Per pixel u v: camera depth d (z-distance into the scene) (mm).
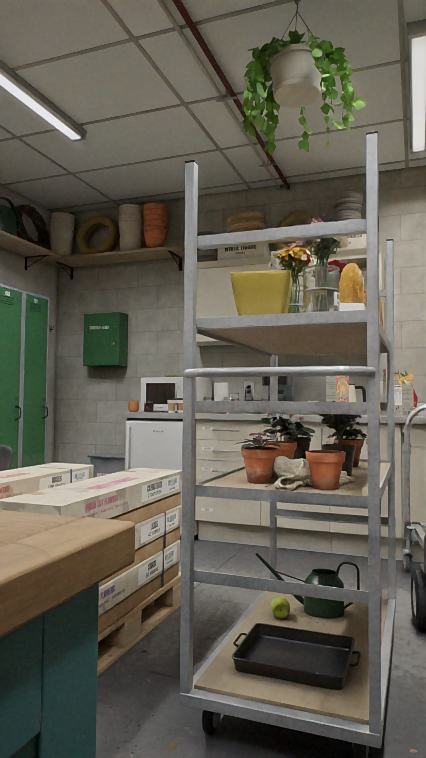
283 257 1906
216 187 4433
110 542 408
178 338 4619
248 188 4448
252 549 3660
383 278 4001
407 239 4013
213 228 4555
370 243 1441
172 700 1808
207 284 4212
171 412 3972
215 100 3156
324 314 1504
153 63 2809
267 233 1572
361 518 2392
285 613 2059
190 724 1674
